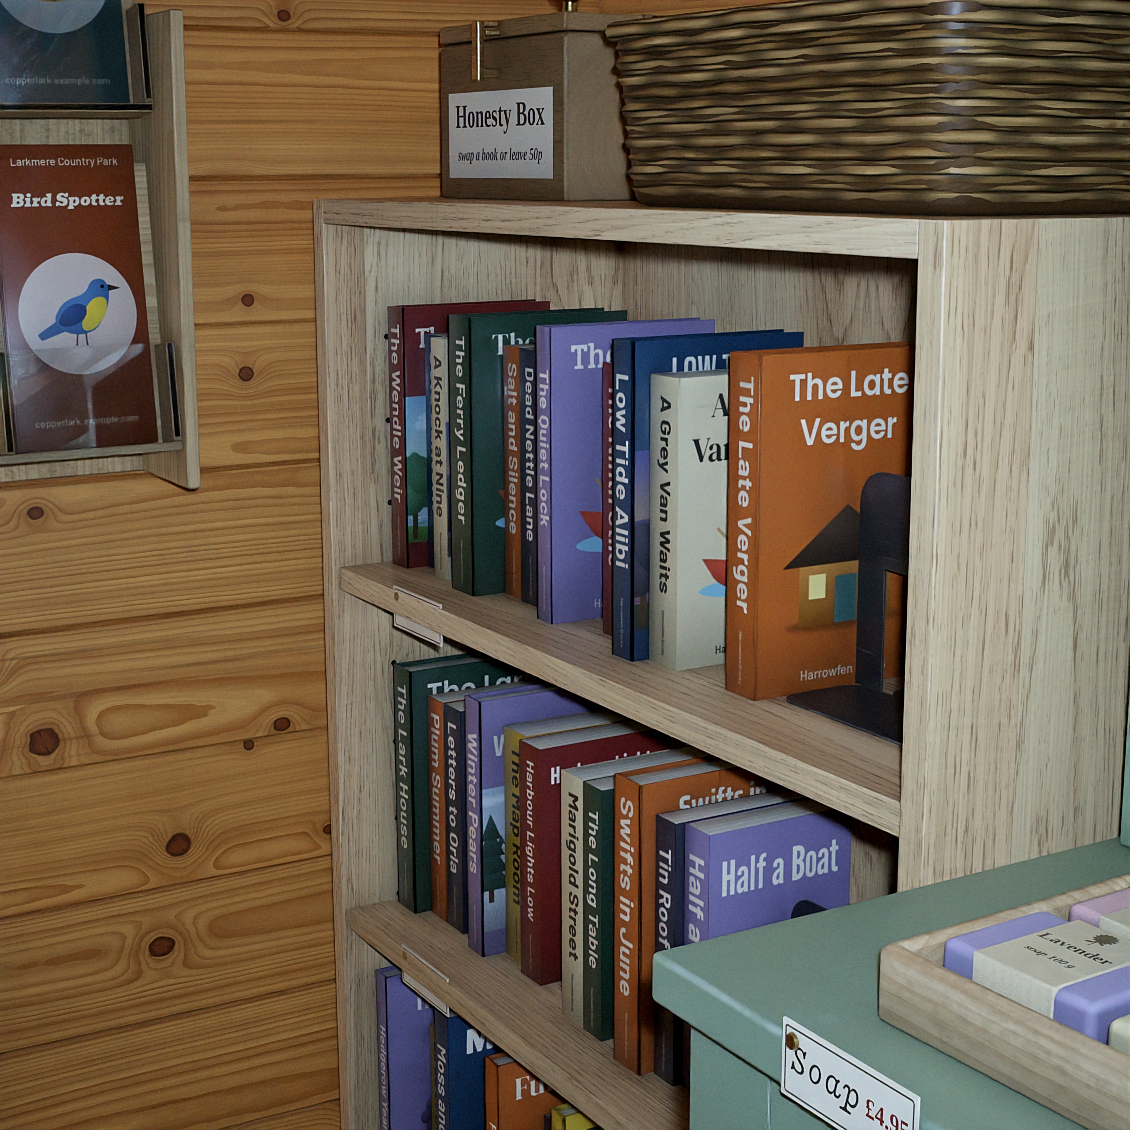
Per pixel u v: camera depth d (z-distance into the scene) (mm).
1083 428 920
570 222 1129
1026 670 928
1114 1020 648
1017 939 713
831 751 1017
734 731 1054
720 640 1192
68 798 1481
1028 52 904
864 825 1375
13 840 1464
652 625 1198
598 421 1290
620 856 1247
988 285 874
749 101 1017
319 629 1565
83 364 1346
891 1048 701
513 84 1323
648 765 1324
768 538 1097
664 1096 1229
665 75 1077
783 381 1083
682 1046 1240
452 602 1366
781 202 1012
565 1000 1345
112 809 1500
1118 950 702
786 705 1104
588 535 1301
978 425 885
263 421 1509
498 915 1448
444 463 1421
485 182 1371
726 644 1131
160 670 1501
